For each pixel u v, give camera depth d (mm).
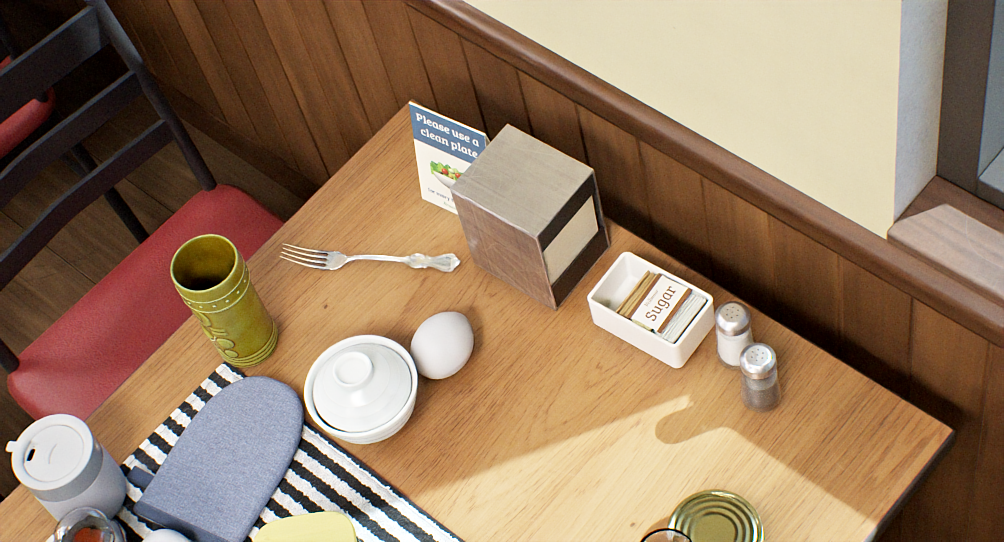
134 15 2891
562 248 1867
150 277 2362
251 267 2023
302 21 2383
